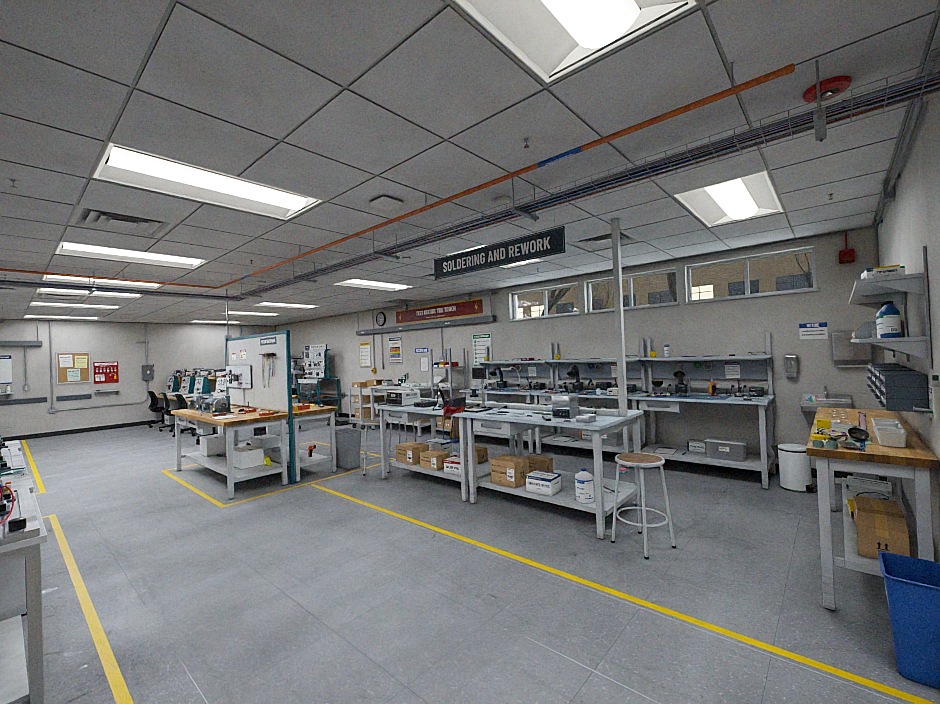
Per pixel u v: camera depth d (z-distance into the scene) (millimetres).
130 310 8446
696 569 2794
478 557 3073
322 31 1459
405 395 5070
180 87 1725
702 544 3142
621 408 3656
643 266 5718
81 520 4130
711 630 2191
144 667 2079
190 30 1433
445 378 8180
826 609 2327
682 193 3161
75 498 4841
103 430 10051
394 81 1739
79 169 2400
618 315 3661
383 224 3217
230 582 2854
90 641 2292
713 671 1915
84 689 1951
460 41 1531
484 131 2156
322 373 10585
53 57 1533
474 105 1928
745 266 5051
